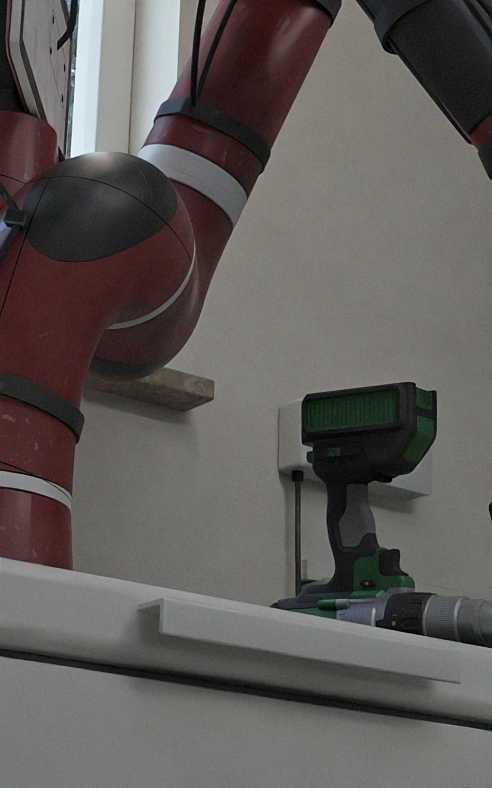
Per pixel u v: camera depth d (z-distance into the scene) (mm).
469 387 2459
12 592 1166
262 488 2204
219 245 1642
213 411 2188
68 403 1372
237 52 1669
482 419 2459
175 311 1521
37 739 1156
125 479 2088
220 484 2168
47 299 1359
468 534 2392
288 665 1284
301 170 2371
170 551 2101
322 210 2376
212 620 1217
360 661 1285
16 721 1150
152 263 1431
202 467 2158
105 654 1204
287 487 2228
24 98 1441
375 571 1518
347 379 2330
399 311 2415
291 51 1687
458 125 1502
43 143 1456
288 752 1271
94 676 1192
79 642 1190
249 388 2230
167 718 1218
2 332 1348
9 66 1461
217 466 2171
